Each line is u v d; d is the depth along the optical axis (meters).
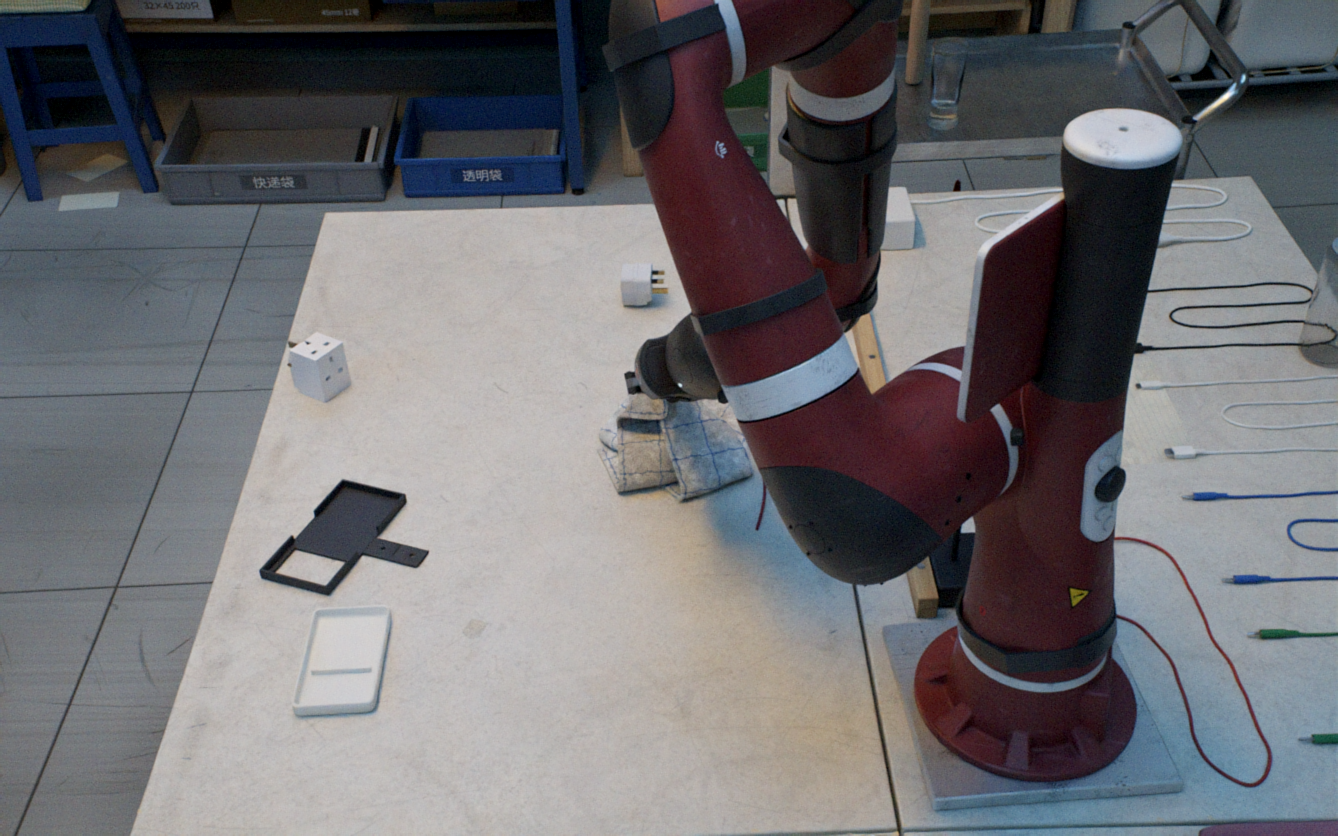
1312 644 1.580
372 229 2.280
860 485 1.182
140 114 3.939
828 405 1.168
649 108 1.116
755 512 1.755
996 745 1.443
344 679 1.556
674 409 1.802
